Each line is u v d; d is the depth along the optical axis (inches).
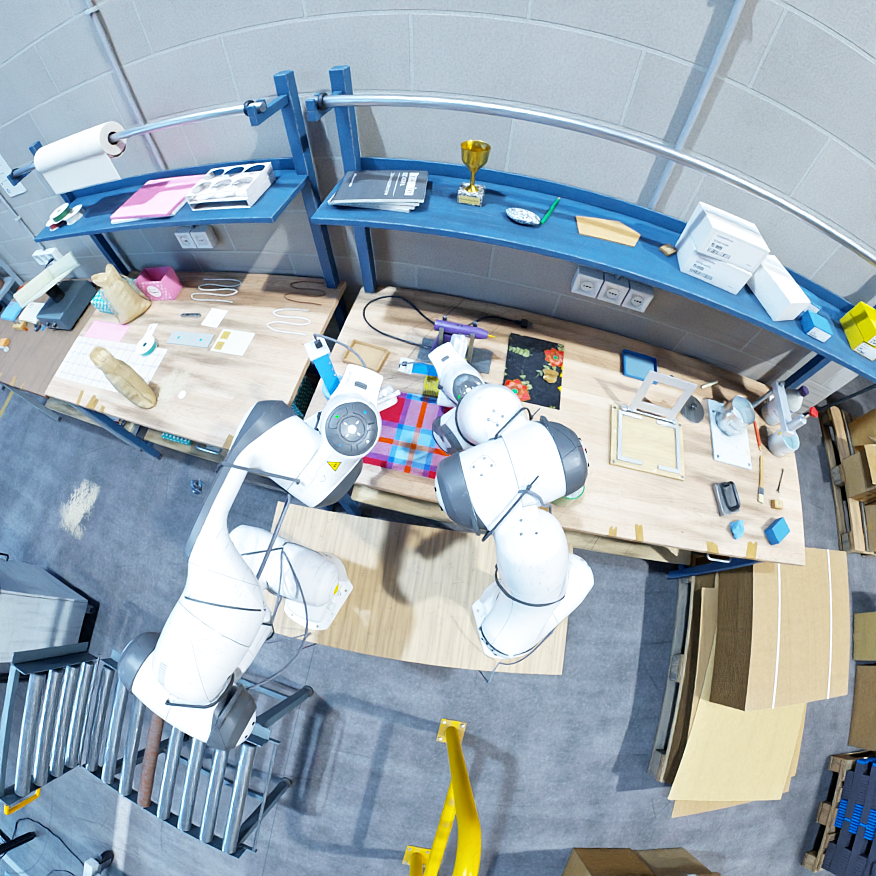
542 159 30.87
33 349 52.29
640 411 44.16
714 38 15.10
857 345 26.42
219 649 14.27
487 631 25.39
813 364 38.19
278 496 76.03
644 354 48.37
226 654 14.50
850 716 50.28
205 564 15.57
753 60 15.10
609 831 47.80
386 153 33.73
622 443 42.38
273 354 47.45
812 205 23.04
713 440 42.81
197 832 29.79
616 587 69.01
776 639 42.92
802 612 44.26
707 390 46.37
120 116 28.39
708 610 54.33
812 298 27.74
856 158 16.73
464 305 50.82
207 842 28.41
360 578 40.24
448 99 21.76
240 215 31.85
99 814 43.00
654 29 16.46
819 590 45.50
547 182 31.94
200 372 46.47
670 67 18.76
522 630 23.76
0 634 37.35
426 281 51.00
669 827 46.59
